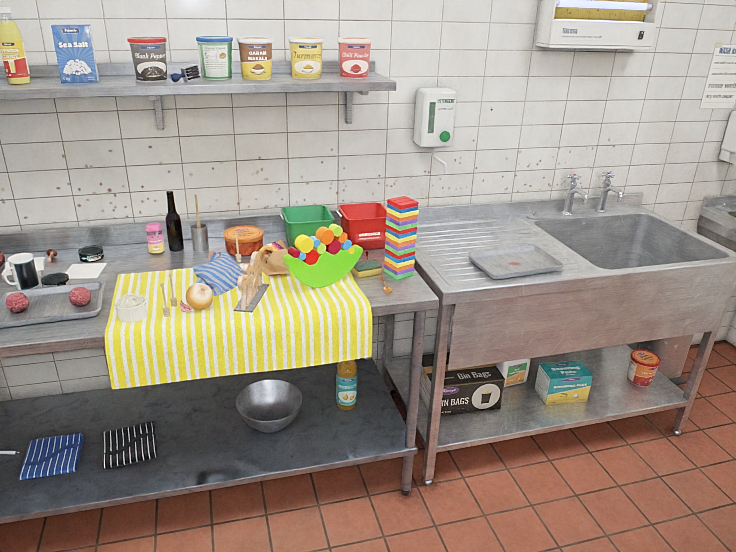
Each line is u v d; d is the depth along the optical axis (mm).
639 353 2669
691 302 2268
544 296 2057
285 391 2365
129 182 2149
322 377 2581
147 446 2146
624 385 2659
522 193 2610
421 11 2151
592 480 2394
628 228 2727
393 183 2427
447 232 2435
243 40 1855
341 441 2215
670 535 2148
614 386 2650
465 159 2464
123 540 2076
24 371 2365
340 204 2406
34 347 1604
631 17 2355
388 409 2393
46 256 2111
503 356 2131
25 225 2118
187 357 1706
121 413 2325
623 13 2339
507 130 2455
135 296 1722
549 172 2599
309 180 2327
